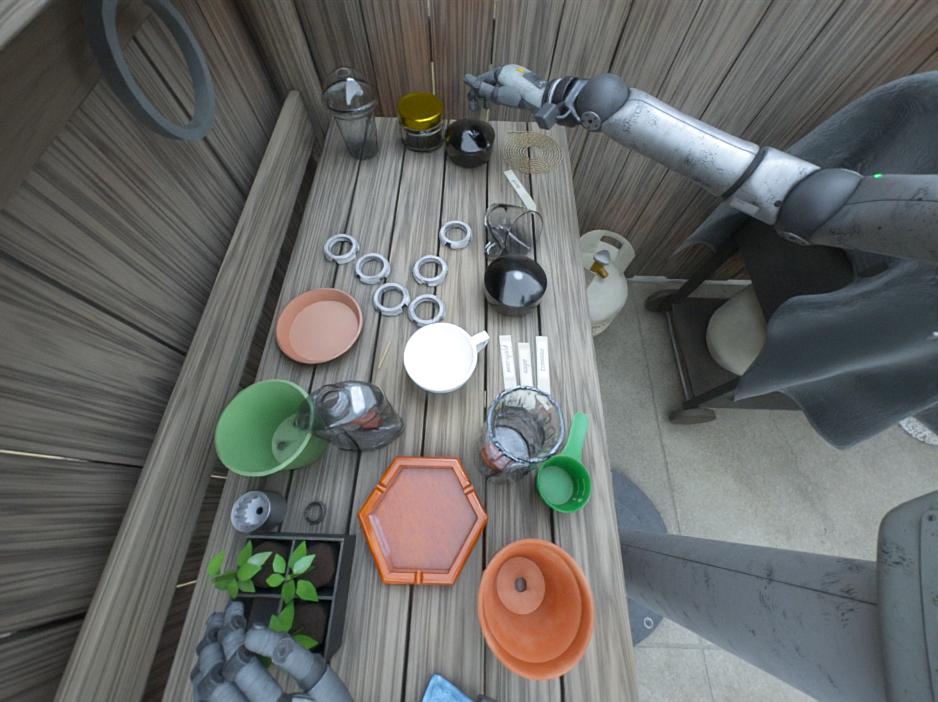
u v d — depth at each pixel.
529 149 0.746
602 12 0.764
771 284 0.931
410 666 0.393
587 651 0.400
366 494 0.465
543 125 0.498
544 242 0.642
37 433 0.331
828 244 0.449
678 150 0.499
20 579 0.322
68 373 0.355
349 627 0.407
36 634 0.333
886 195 0.374
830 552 1.200
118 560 0.354
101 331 0.386
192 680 0.286
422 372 0.523
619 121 0.508
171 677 0.386
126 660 0.359
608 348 1.503
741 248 1.038
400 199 0.681
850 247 0.421
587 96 0.511
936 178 0.344
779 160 0.463
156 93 0.442
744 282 1.655
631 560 0.732
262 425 0.467
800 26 0.774
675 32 0.790
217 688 0.265
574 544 0.444
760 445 1.344
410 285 0.600
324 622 0.370
